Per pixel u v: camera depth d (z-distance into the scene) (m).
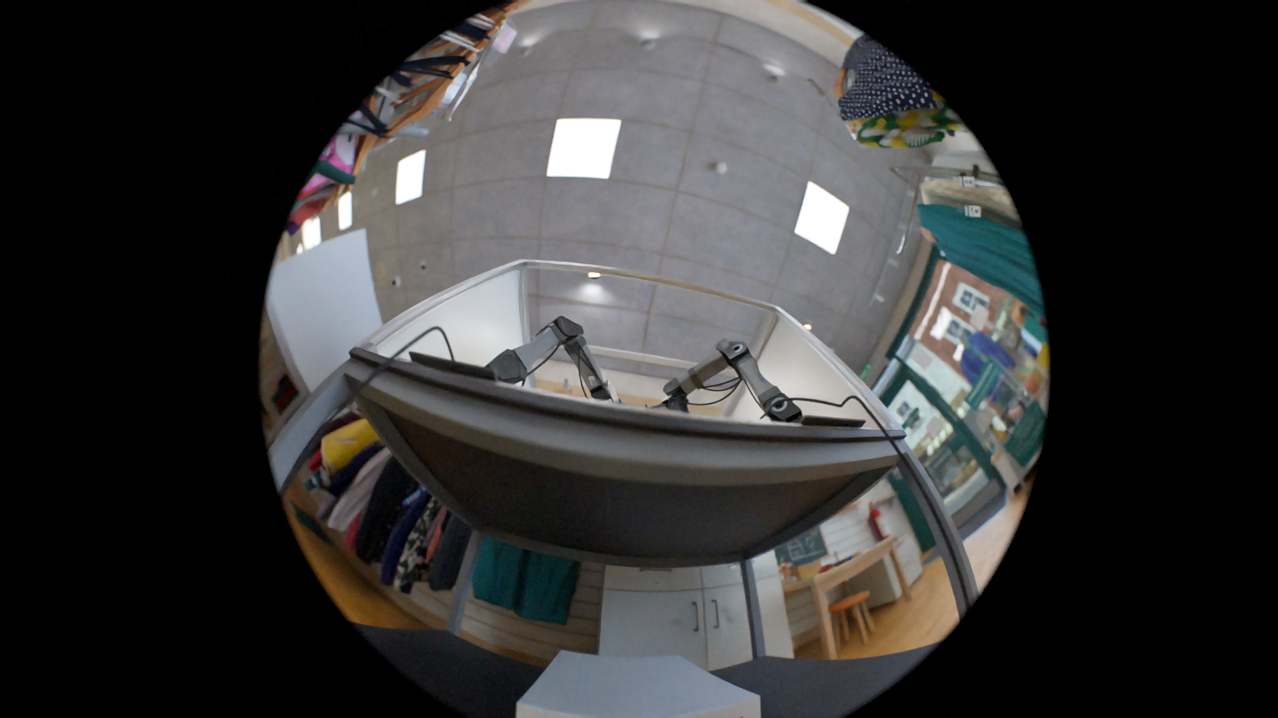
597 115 1.131
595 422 0.234
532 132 1.151
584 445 0.209
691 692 0.108
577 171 1.442
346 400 0.079
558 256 1.889
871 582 0.673
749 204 1.613
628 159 1.407
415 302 1.977
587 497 0.350
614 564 0.657
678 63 0.788
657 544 0.558
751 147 1.286
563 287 2.069
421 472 0.351
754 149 1.294
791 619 0.725
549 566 0.713
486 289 0.643
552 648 0.512
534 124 1.102
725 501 0.364
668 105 1.091
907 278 1.753
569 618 0.692
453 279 1.896
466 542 0.714
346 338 0.751
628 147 1.340
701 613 0.589
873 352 2.447
